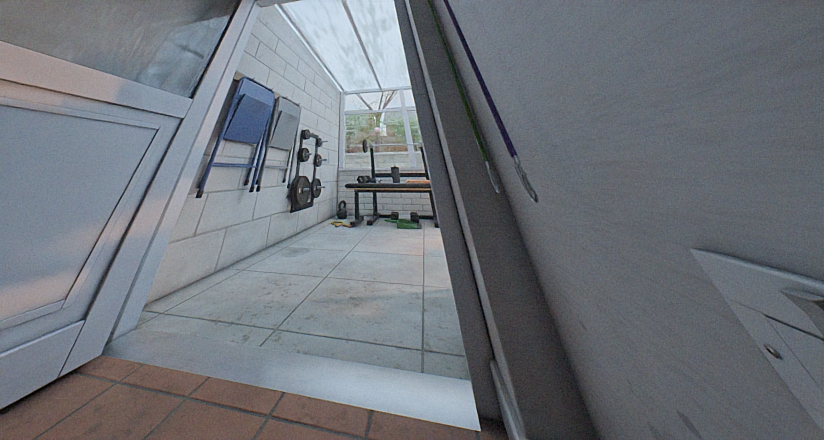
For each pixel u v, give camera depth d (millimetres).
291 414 476
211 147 1286
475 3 502
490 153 603
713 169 145
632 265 221
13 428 455
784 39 109
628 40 183
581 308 321
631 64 184
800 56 105
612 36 196
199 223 1140
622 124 203
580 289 315
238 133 1442
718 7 129
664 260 188
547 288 417
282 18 2389
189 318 799
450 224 664
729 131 134
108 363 611
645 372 230
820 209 108
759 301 128
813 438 124
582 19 224
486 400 477
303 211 2084
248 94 1577
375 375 555
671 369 201
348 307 856
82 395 522
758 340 132
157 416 475
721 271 143
